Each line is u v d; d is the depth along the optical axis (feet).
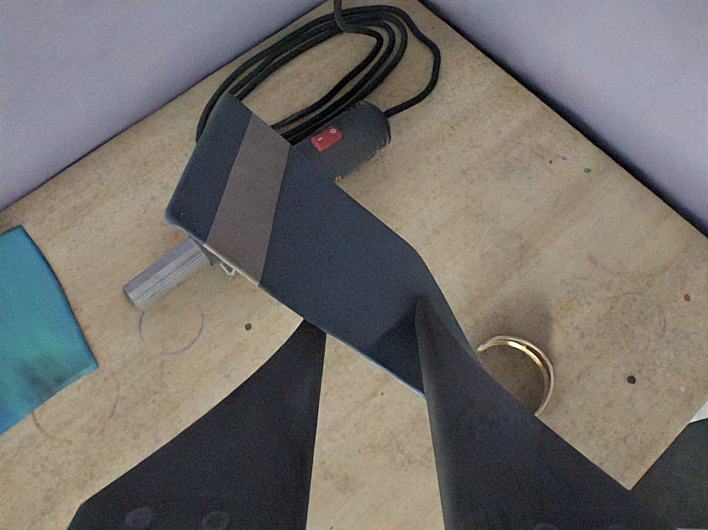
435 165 1.532
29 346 1.333
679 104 1.337
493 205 1.487
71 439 1.256
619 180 1.520
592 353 1.340
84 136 1.503
